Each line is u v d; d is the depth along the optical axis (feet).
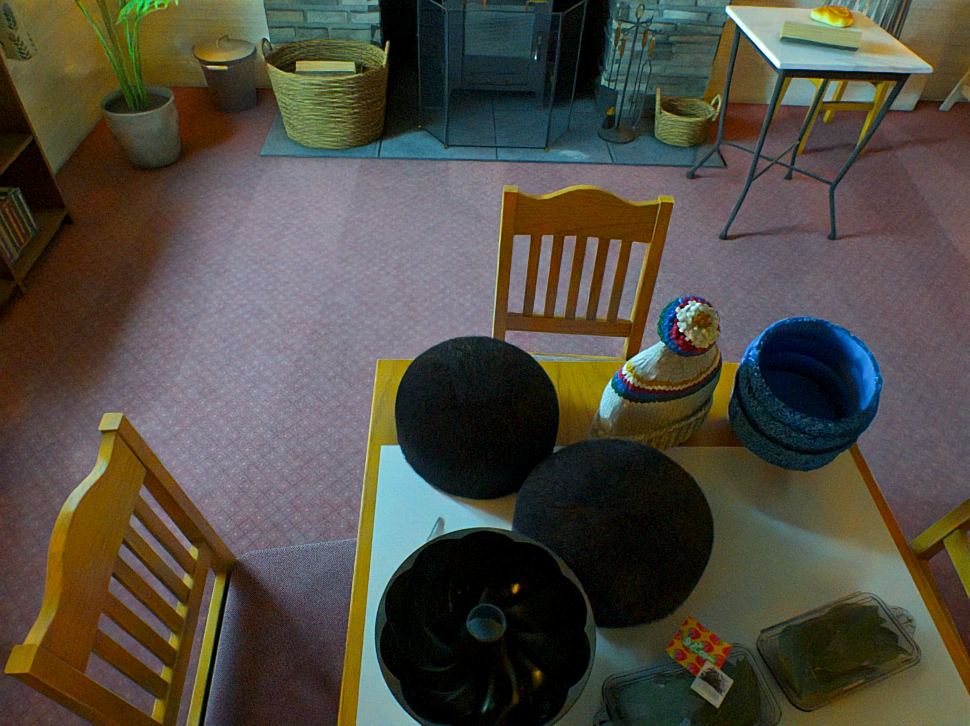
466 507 3.198
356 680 2.628
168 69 11.449
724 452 3.495
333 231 8.828
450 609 2.769
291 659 3.543
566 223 4.685
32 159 8.010
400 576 2.593
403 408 3.247
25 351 7.085
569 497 2.808
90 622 2.660
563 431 3.549
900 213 9.788
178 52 11.244
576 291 5.046
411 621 2.703
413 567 2.624
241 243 8.563
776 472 3.419
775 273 8.618
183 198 9.223
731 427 3.467
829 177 10.422
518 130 10.252
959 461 6.600
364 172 9.892
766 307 8.134
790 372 3.706
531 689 2.604
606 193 4.538
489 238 8.867
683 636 2.721
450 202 9.430
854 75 7.584
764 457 3.292
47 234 8.111
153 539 5.640
